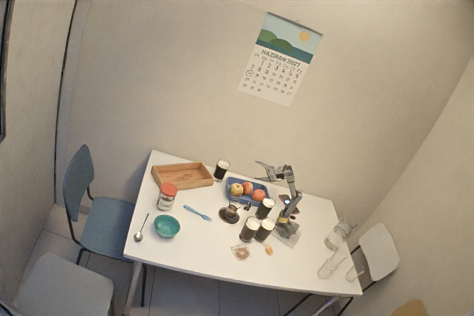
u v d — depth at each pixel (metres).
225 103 1.697
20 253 1.464
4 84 0.921
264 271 1.400
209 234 1.465
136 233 1.296
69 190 1.320
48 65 1.307
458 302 1.206
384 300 1.776
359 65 1.580
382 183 2.062
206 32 1.472
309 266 1.522
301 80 1.628
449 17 1.376
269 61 1.566
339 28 1.464
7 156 1.120
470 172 1.410
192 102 1.687
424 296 1.464
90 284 1.293
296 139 1.839
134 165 1.907
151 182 1.594
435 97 1.683
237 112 1.730
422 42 1.483
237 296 2.077
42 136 1.523
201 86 1.637
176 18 1.423
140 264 1.324
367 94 1.679
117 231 1.613
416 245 1.684
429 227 1.625
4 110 0.983
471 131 1.457
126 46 1.487
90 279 1.314
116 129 1.759
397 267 1.780
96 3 1.339
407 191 1.915
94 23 1.399
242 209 1.693
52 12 1.113
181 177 1.697
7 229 1.240
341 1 1.380
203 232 1.462
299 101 1.701
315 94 1.678
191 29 1.459
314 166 1.955
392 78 1.619
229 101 1.691
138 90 1.631
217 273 1.300
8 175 1.169
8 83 0.957
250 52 1.539
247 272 1.362
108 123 1.734
